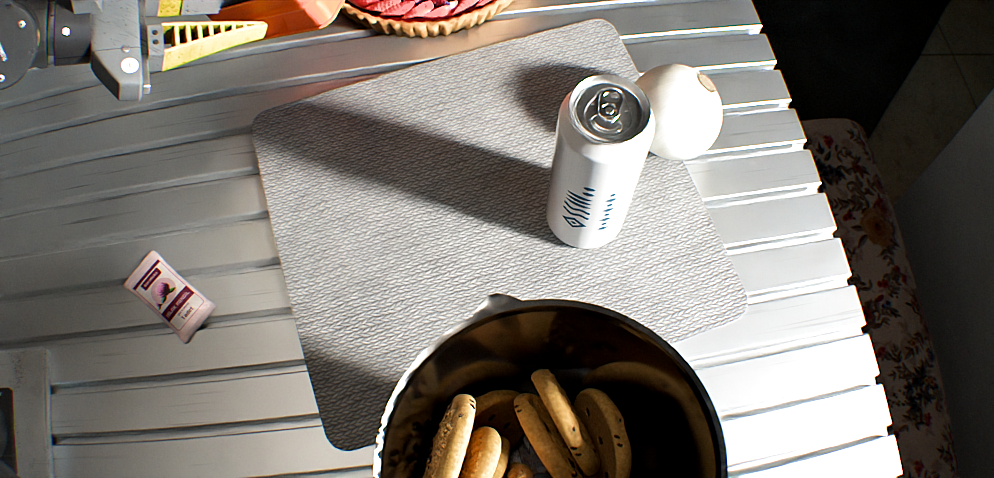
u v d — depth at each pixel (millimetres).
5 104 724
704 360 631
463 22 734
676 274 645
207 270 651
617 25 758
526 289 639
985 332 981
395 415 420
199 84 726
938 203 1092
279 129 700
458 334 432
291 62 736
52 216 666
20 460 555
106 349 614
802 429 594
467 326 429
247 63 736
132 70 502
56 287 636
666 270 646
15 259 646
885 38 1766
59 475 565
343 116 706
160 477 571
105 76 503
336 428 589
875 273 1033
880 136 1649
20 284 636
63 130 705
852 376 612
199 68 734
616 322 437
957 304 1058
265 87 732
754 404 609
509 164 686
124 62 501
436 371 446
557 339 472
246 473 576
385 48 743
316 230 658
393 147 692
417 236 657
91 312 627
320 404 597
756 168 693
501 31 752
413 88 719
